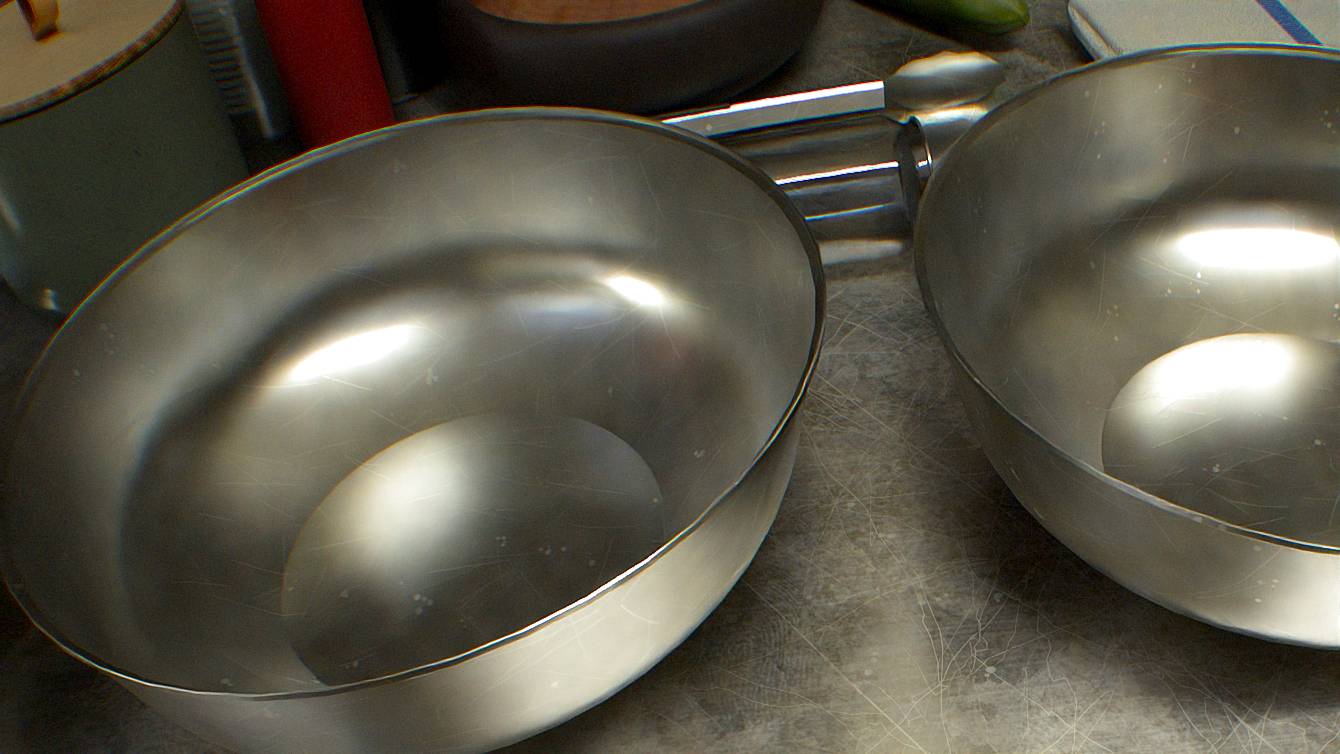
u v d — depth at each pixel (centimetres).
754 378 54.0
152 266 48.9
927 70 71.1
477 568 52.7
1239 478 55.9
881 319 61.9
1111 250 59.8
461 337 57.7
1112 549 45.0
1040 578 53.2
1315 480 55.9
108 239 58.9
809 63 75.6
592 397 57.5
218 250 51.1
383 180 53.9
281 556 52.8
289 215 52.6
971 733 49.1
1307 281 61.2
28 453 43.4
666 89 67.0
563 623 38.7
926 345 60.9
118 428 48.7
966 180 52.2
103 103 54.5
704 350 55.9
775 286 51.4
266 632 50.2
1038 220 57.2
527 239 57.0
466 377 57.7
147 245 48.6
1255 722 49.6
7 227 56.8
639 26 64.4
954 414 58.4
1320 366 60.0
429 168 54.2
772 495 45.5
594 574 52.5
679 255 55.5
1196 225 61.0
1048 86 54.4
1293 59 56.9
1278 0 76.1
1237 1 75.7
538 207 56.0
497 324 57.9
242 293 52.7
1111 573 46.8
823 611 52.1
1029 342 56.9
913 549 54.0
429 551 53.2
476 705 39.8
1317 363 60.1
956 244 52.2
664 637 43.6
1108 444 56.8
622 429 56.8
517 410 57.8
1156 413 58.0
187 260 50.1
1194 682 50.5
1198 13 74.6
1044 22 78.7
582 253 57.1
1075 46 77.0
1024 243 57.0
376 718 38.7
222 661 47.9
